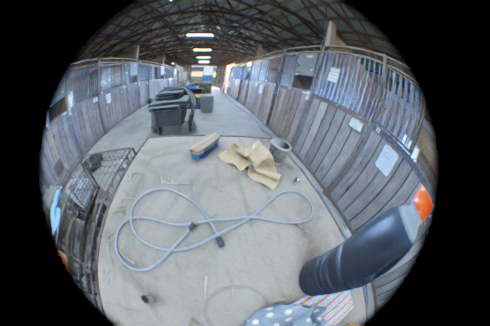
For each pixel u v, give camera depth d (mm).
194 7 1562
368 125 779
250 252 226
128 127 2271
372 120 712
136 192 277
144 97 3894
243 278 179
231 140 590
